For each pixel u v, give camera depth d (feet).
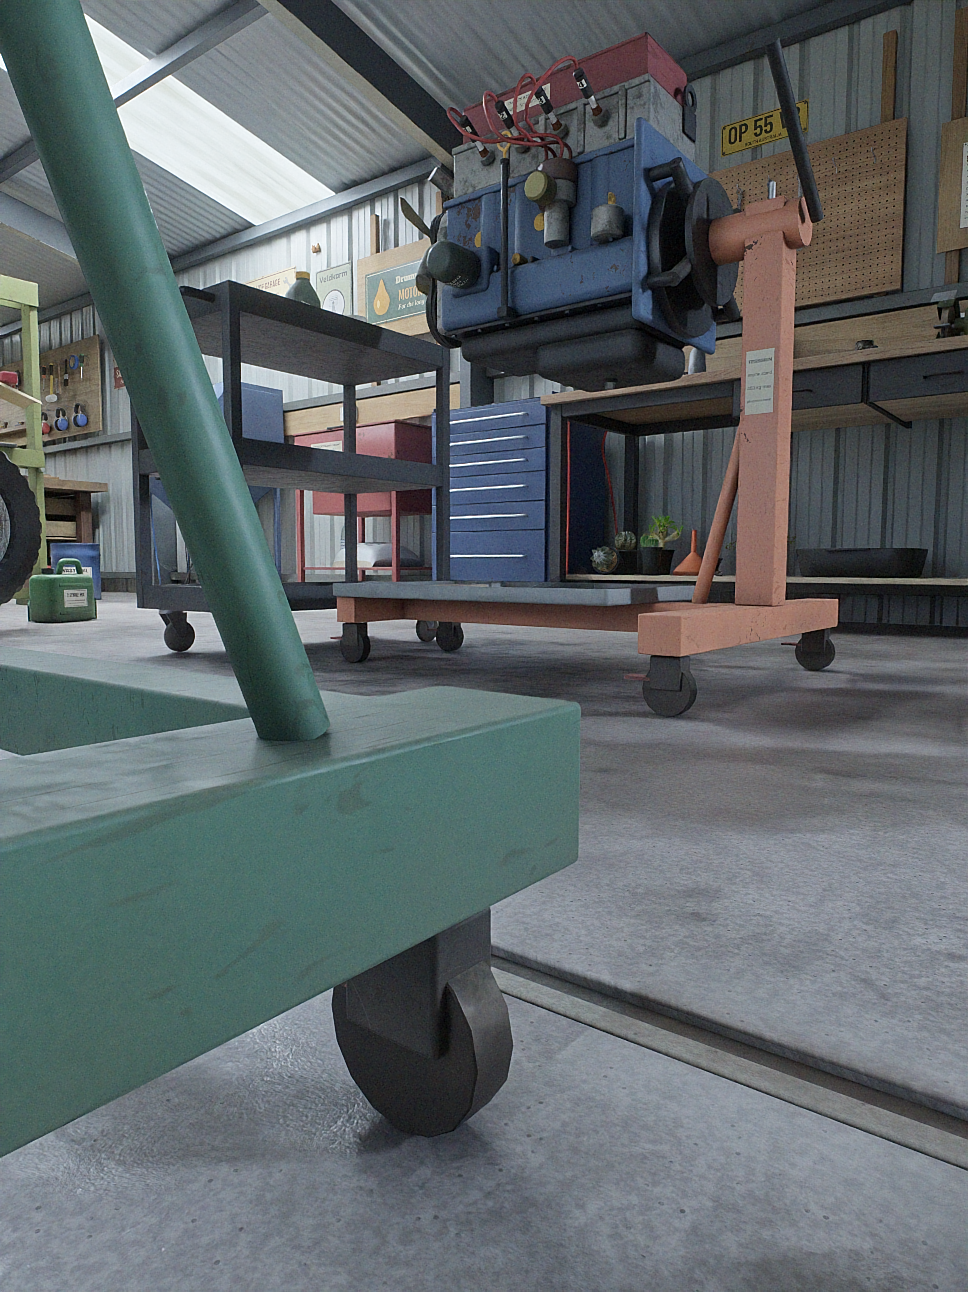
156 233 0.775
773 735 3.724
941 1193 0.999
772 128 11.461
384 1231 0.943
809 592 11.389
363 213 16.261
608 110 5.109
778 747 3.478
